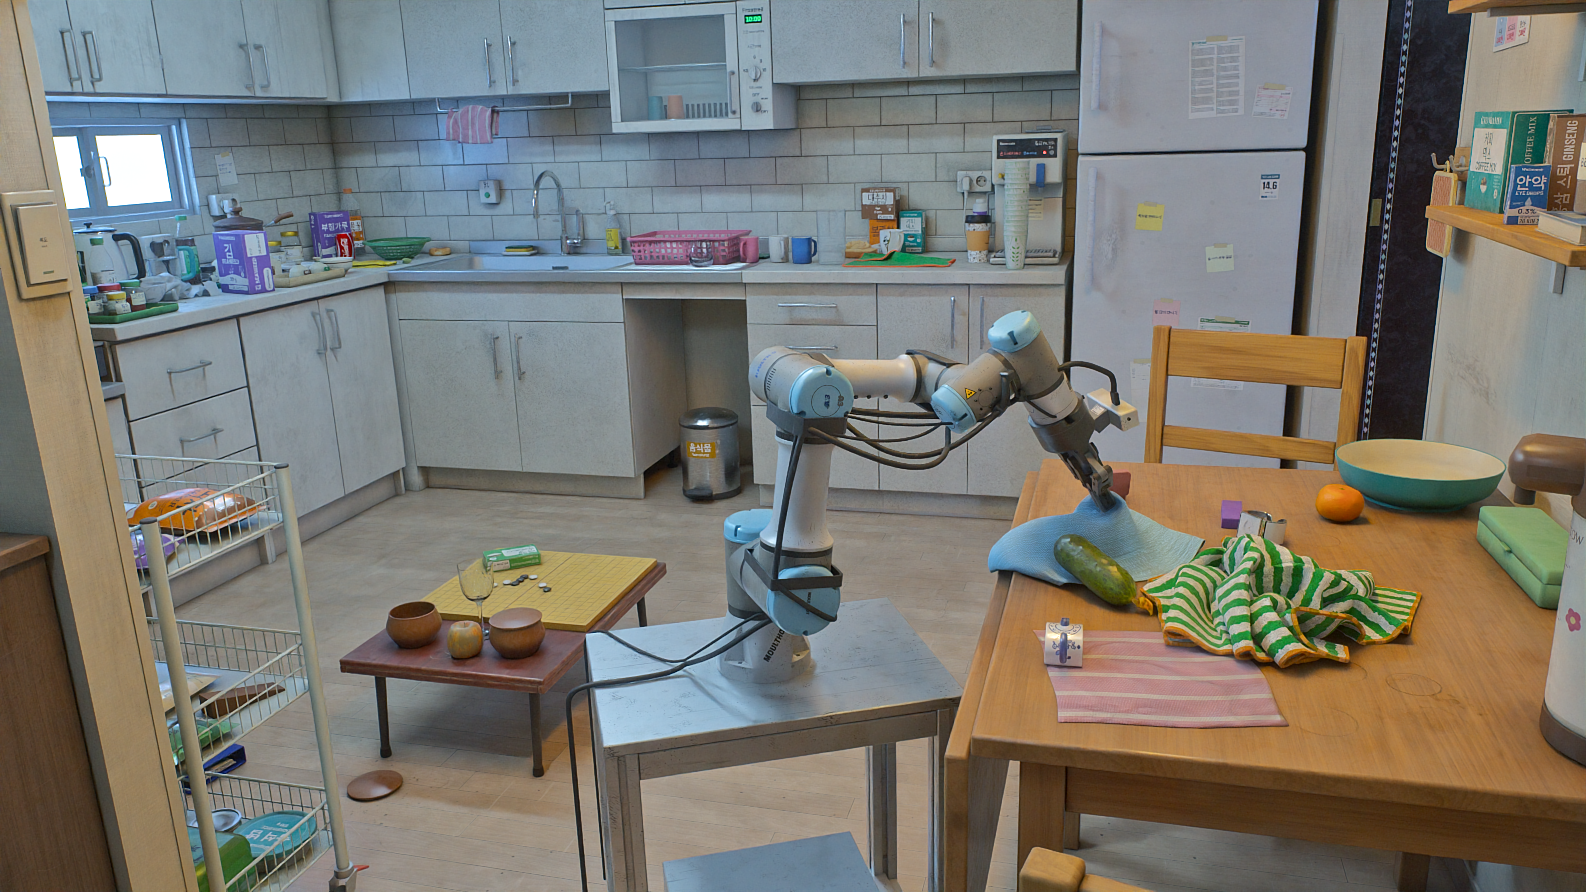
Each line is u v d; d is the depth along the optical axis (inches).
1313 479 74.63
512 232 186.12
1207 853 84.61
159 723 62.08
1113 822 88.70
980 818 50.80
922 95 163.88
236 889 72.15
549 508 167.64
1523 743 43.03
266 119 175.72
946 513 158.89
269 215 177.21
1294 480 74.55
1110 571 55.86
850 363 58.57
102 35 132.43
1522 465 41.36
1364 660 49.91
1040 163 146.74
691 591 135.78
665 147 175.74
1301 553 62.21
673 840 88.21
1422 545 62.79
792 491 54.47
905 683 59.70
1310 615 50.27
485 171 184.56
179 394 132.50
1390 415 136.49
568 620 102.89
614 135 177.36
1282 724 44.79
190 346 133.77
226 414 139.62
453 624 97.78
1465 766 41.65
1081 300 139.15
